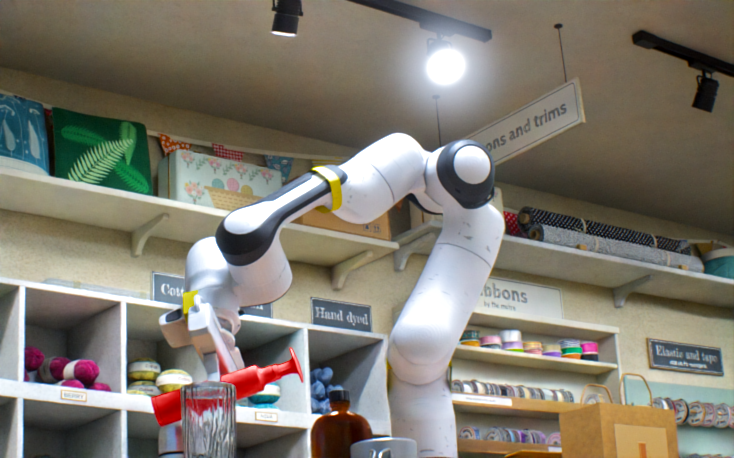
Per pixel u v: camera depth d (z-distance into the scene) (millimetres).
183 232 4466
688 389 5676
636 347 5598
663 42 4358
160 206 4241
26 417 3870
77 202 4189
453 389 4887
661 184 5586
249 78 4547
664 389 5589
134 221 4357
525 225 5257
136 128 4467
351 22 4211
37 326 4137
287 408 4220
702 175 5511
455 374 4979
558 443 5039
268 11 4131
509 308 5245
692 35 4347
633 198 5726
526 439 4958
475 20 4220
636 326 5643
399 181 2413
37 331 4131
